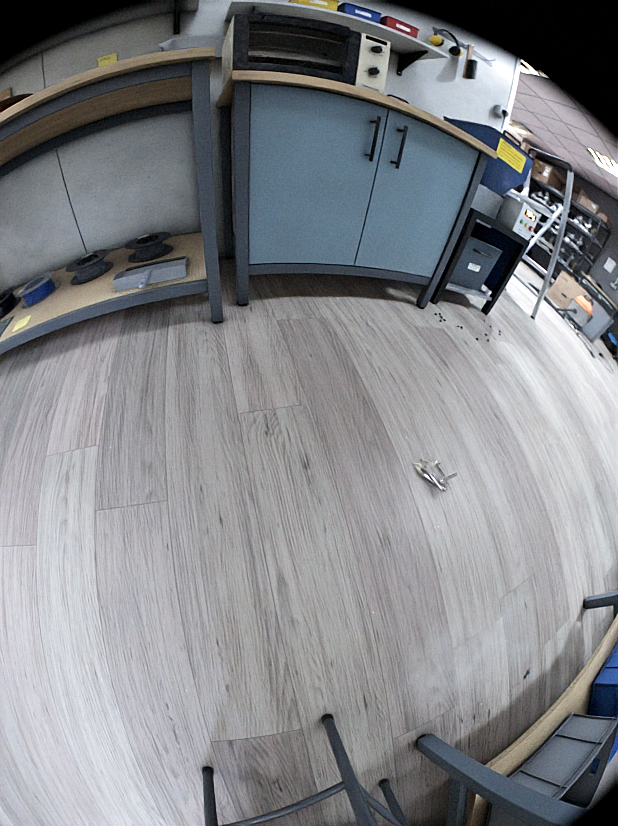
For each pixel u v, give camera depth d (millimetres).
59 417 685
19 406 707
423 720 359
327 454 653
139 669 420
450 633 457
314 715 389
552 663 354
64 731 306
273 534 565
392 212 600
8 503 557
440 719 353
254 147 395
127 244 792
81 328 885
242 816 239
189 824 208
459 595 497
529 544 542
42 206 579
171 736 351
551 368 970
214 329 853
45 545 520
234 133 343
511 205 499
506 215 562
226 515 580
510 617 454
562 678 313
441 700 379
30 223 621
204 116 248
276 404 714
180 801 253
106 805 200
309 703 403
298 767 323
